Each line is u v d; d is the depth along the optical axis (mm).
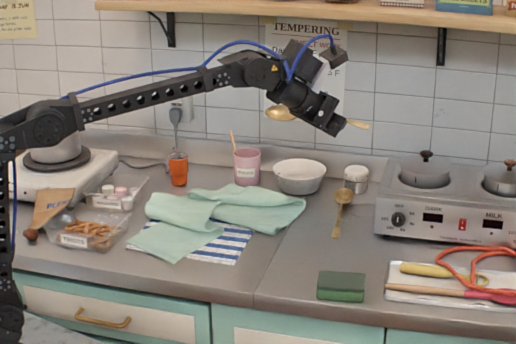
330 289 1430
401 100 1878
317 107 1443
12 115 1270
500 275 1497
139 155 2127
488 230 1587
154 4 1715
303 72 1388
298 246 1646
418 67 1831
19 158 1961
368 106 1910
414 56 1822
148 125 2114
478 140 1861
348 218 1769
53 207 1747
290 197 1835
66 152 1879
